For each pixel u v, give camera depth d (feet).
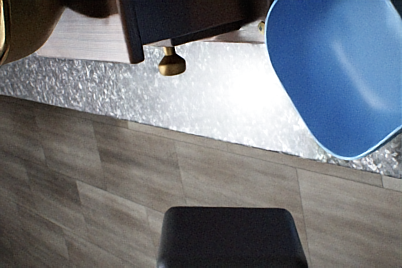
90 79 2.469
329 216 6.502
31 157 12.348
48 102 2.828
